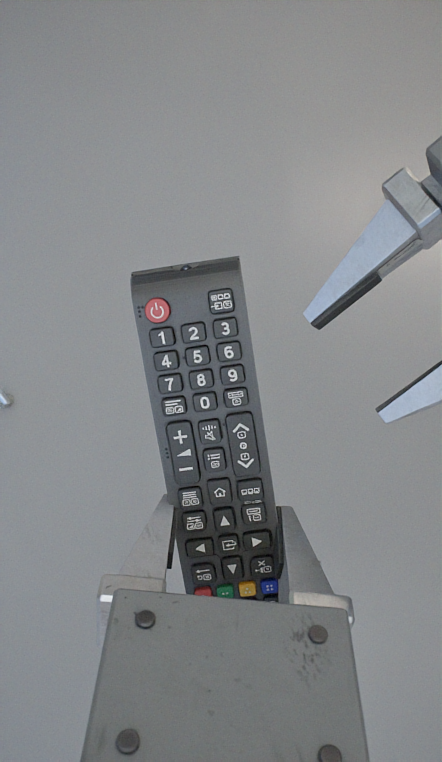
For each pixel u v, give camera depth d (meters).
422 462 0.651
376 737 0.552
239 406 0.265
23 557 0.597
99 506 0.619
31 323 0.692
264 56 0.864
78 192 0.762
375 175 0.793
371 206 0.774
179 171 0.781
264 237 0.749
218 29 0.881
